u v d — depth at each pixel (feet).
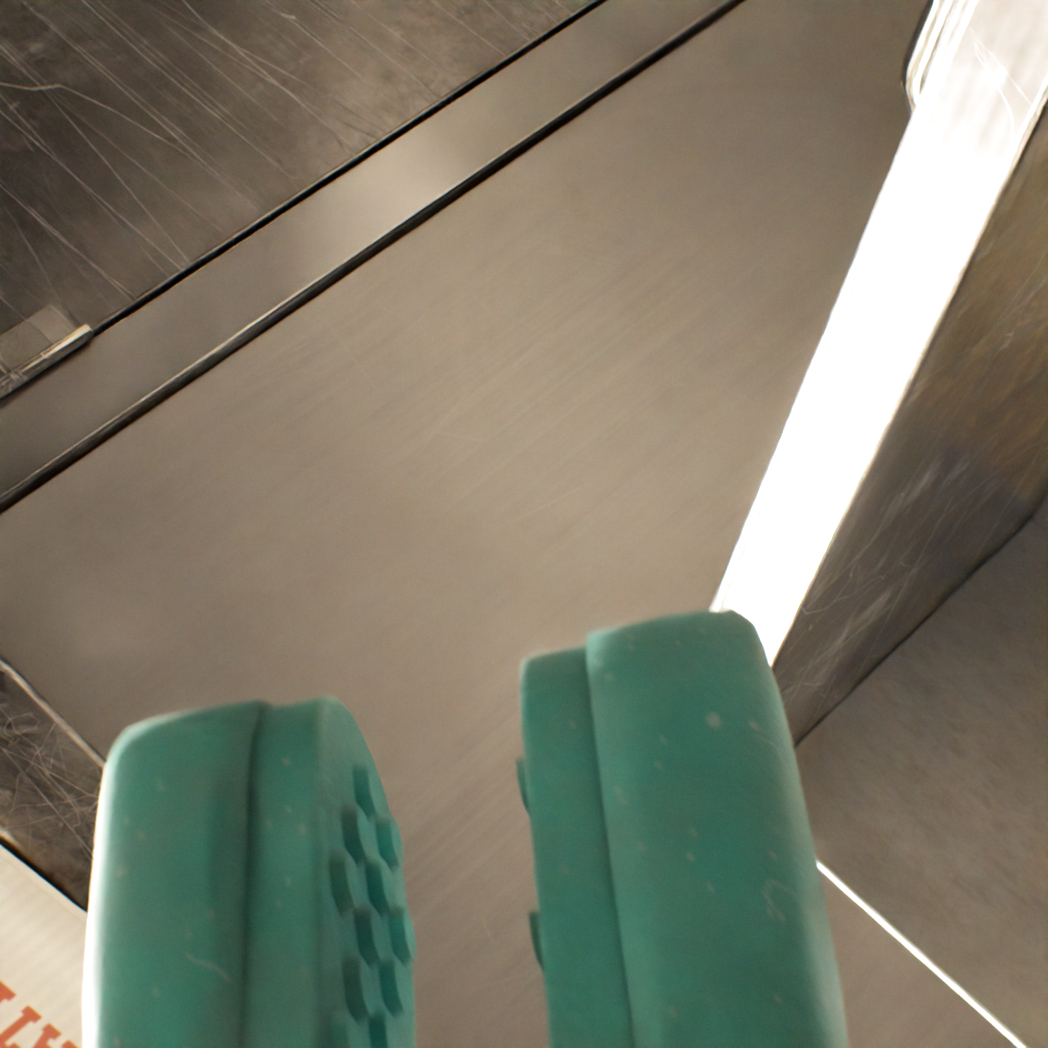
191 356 2.993
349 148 3.245
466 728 2.752
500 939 2.601
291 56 3.335
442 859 2.648
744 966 0.277
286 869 0.305
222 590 2.815
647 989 0.277
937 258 1.188
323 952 0.295
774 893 0.286
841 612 1.603
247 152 3.214
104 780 0.328
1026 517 2.020
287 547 2.865
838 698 1.883
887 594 1.708
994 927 1.800
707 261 3.241
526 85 3.367
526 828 2.686
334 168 3.224
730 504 3.000
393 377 3.043
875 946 2.662
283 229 3.141
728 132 3.395
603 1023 0.276
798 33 3.541
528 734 0.312
